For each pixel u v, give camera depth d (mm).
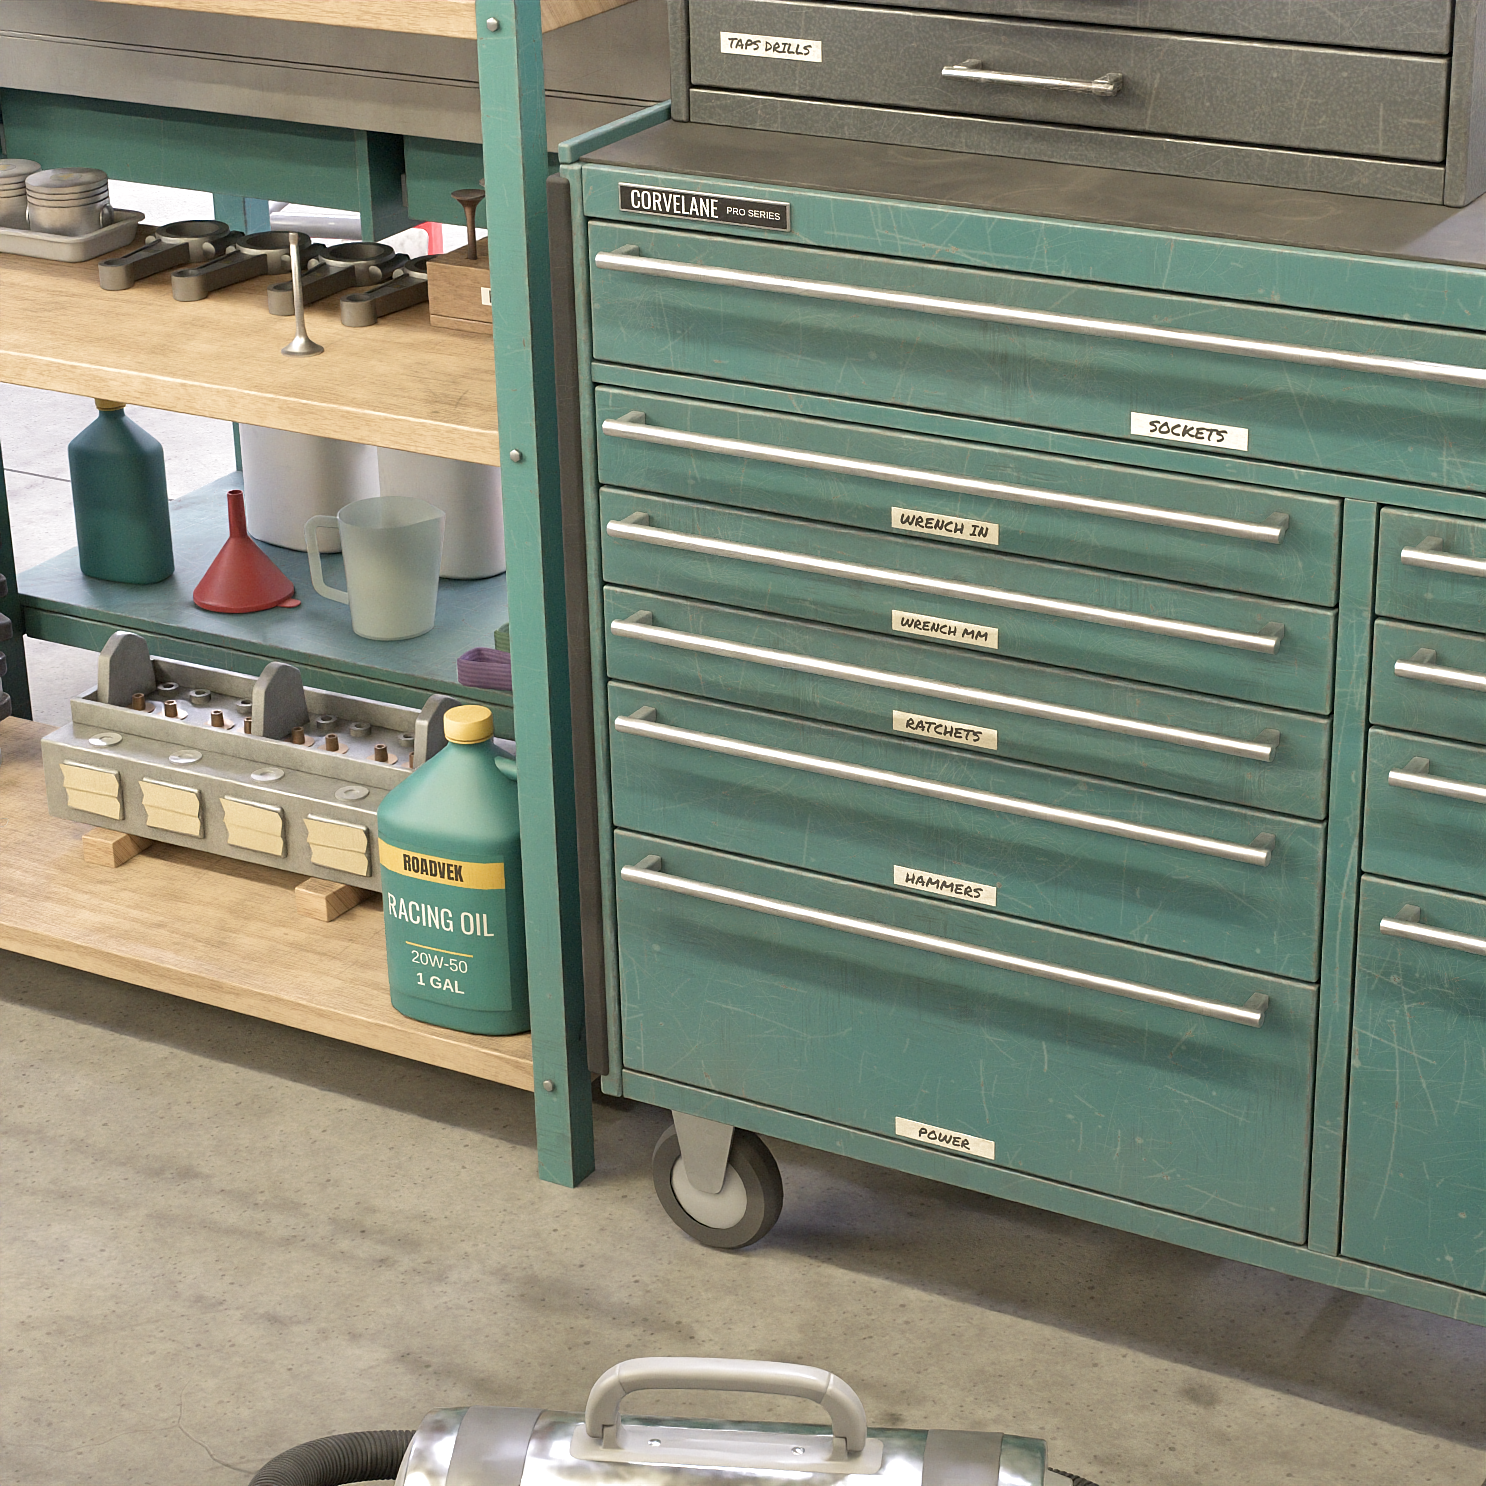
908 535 2634
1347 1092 2613
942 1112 2807
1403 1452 2748
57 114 3714
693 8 2714
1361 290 2365
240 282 3329
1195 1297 2962
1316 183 2506
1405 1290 2645
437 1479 2316
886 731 2699
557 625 2948
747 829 2803
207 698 3619
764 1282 2999
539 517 2892
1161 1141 2707
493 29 2734
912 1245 3049
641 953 2908
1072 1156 2757
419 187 3506
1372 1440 2764
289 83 3406
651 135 2720
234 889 3473
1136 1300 2959
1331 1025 2593
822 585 2679
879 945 2778
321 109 3397
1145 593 2537
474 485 3935
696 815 2824
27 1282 3028
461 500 3941
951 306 2490
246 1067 3380
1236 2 2485
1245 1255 2709
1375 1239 2639
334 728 3547
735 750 2734
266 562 3929
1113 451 2510
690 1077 2930
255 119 3581
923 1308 2956
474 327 3150
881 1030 2808
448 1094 3320
